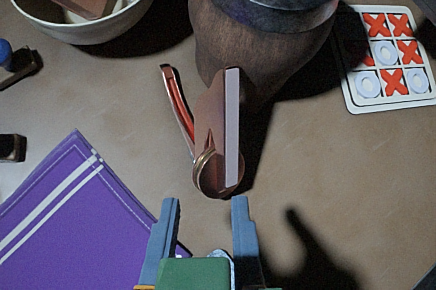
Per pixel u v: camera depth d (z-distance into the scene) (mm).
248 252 229
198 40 361
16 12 446
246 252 229
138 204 413
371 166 449
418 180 452
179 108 436
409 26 493
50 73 434
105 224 404
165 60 450
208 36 331
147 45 452
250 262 221
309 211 430
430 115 472
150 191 418
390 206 441
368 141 455
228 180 377
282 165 438
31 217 396
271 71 344
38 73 433
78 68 439
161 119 436
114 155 422
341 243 426
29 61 415
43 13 416
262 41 306
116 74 441
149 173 422
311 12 283
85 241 398
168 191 420
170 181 423
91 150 420
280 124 448
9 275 381
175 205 281
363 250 427
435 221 443
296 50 319
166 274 169
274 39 304
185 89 445
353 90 456
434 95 469
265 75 353
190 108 441
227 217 421
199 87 448
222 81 336
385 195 443
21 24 443
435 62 491
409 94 464
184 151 431
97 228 402
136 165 423
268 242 419
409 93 464
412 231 437
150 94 440
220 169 376
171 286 162
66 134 422
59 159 412
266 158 438
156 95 441
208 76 419
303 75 464
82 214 404
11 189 403
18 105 423
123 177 419
